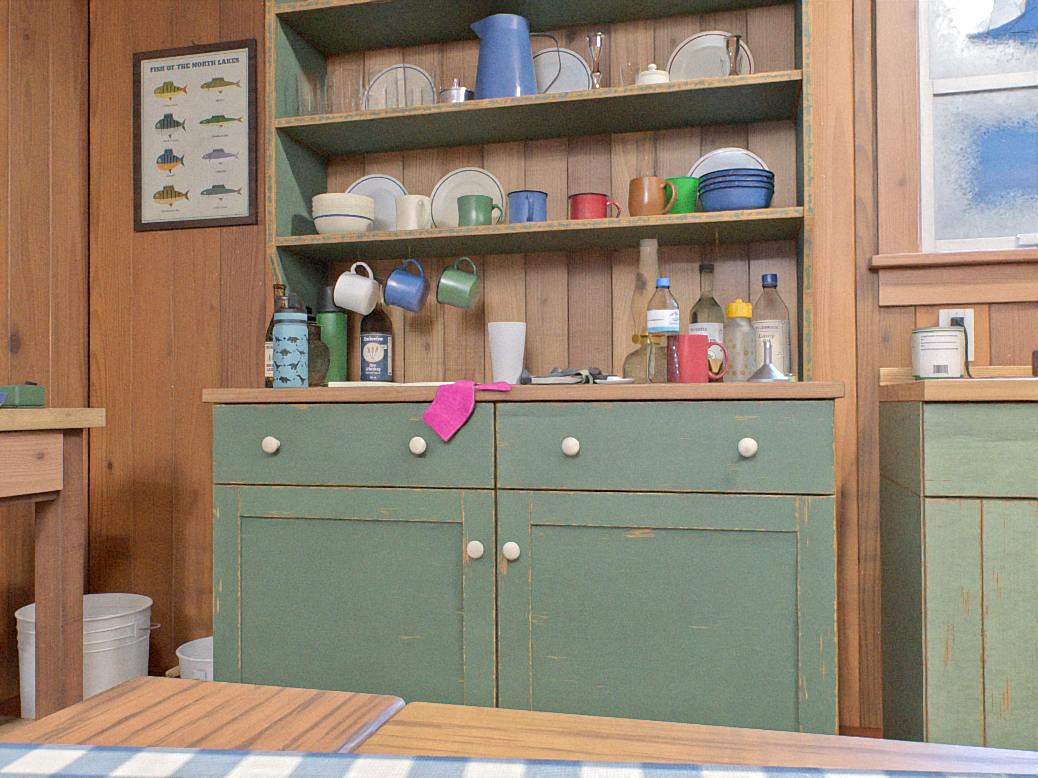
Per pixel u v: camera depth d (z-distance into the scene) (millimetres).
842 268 2074
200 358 2489
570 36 2222
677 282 2151
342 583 1856
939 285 2006
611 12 2130
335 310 2247
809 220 1815
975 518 1517
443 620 1800
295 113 2220
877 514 2050
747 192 1887
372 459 1833
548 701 1745
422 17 2151
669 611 1689
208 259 2486
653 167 2168
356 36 2259
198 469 2487
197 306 2493
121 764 203
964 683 1518
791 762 204
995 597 1508
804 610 1622
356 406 1843
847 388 2068
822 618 1614
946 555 1527
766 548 1647
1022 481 1500
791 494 1649
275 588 1894
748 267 2111
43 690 1815
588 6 2097
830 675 1610
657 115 2051
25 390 1795
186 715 238
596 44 1986
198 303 2493
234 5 2474
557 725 229
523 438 1755
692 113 2039
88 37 2613
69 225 2510
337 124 2103
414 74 2310
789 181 2089
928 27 2125
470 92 2106
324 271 2364
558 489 1757
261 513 1895
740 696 1656
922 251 2083
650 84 1902
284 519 1890
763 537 1648
